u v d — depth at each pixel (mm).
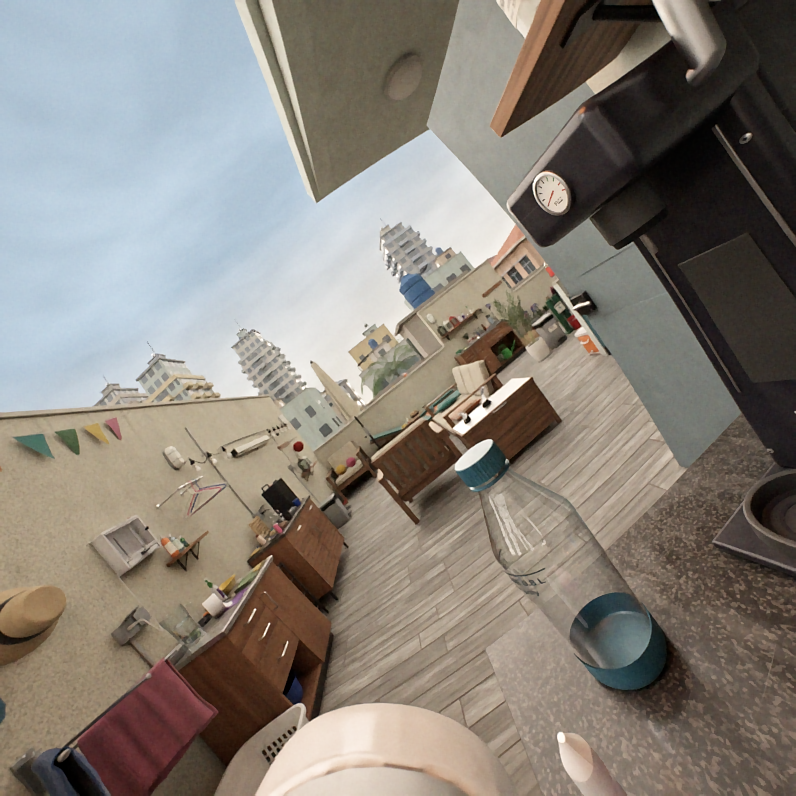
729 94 197
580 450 2509
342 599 3034
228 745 1619
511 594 1734
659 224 280
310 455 7193
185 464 3222
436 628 1880
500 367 7309
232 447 4396
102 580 1725
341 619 2698
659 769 230
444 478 4136
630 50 386
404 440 3440
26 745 1232
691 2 168
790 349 255
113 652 1549
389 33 1662
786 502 296
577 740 201
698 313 302
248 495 3926
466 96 1199
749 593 273
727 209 233
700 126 202
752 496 304
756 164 209
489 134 1254
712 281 271
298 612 2294
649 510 430
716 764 219
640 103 182
